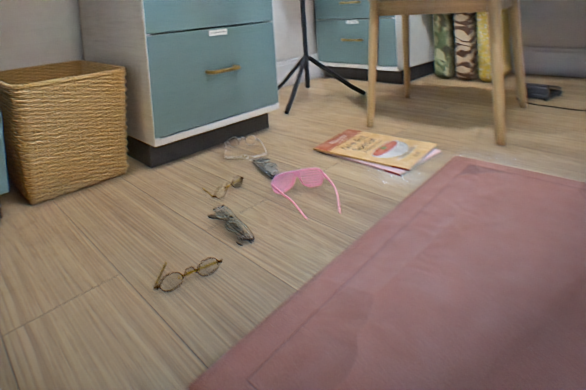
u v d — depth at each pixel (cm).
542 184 91.2
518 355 49.9
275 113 168.2
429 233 75.3
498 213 80.5
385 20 203.1
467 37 199.7
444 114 150.1
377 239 74.5
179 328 58.0
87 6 142.2
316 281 64.5
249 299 62.7
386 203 88.7
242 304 61.7
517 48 149.2
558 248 69.1
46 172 100.9
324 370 49.2
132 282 68.5
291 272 68.2
